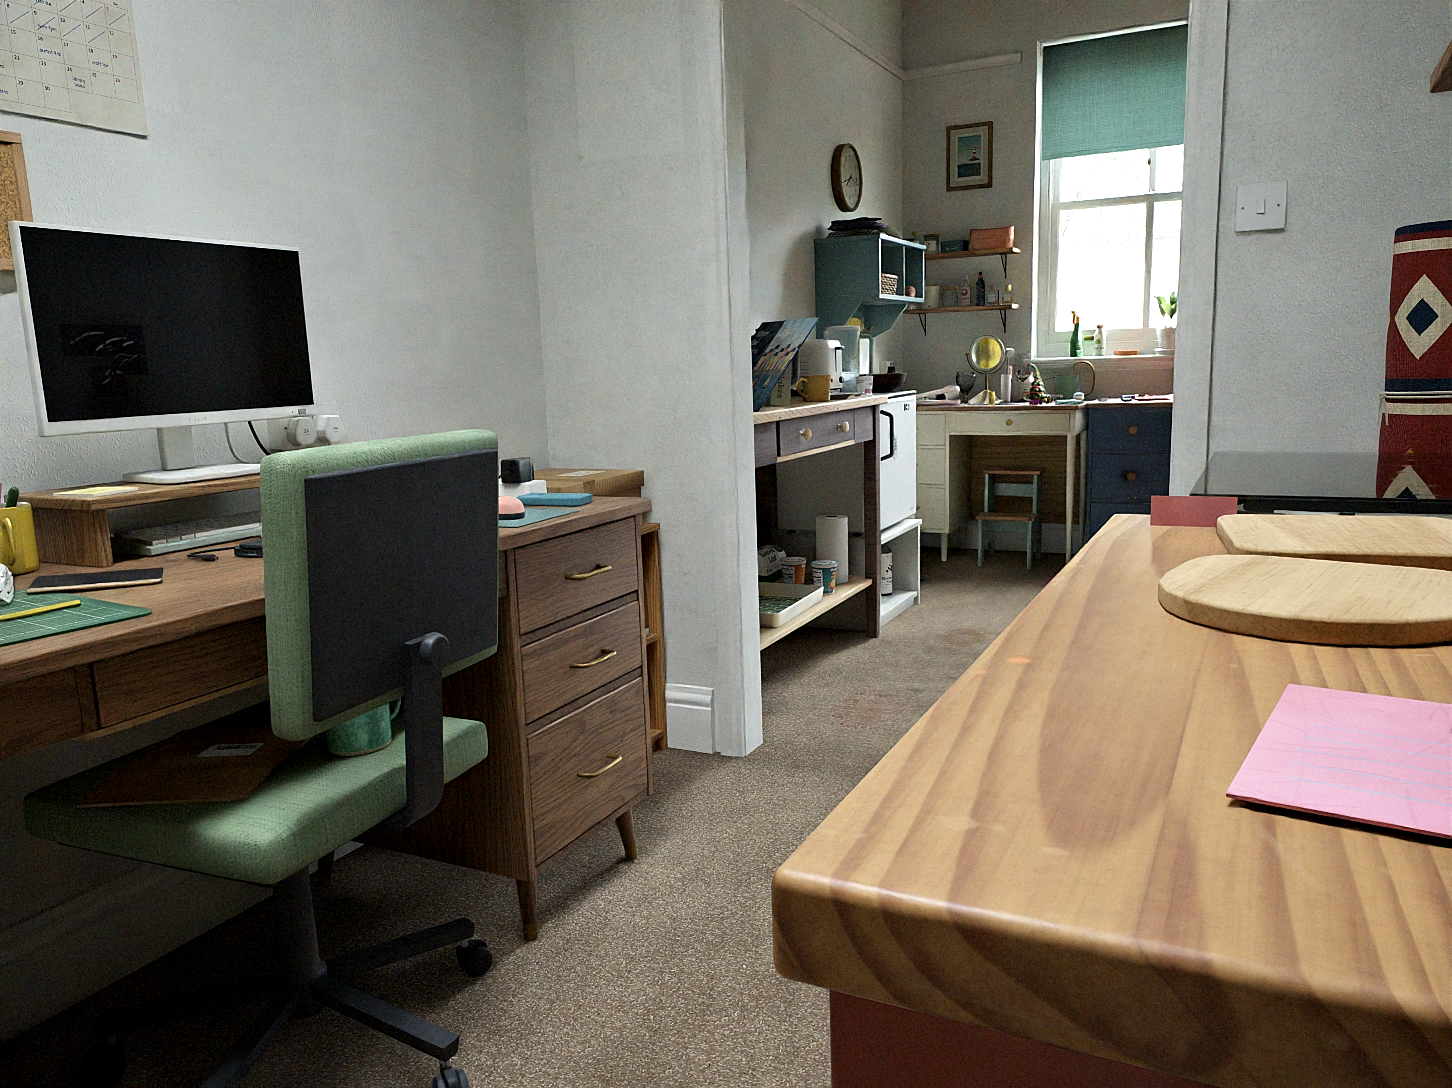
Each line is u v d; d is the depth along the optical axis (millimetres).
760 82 3898
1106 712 249
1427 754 212
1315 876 170
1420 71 1892
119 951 1828
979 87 5140
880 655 3635
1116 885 169
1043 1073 168
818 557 3761
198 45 1898
